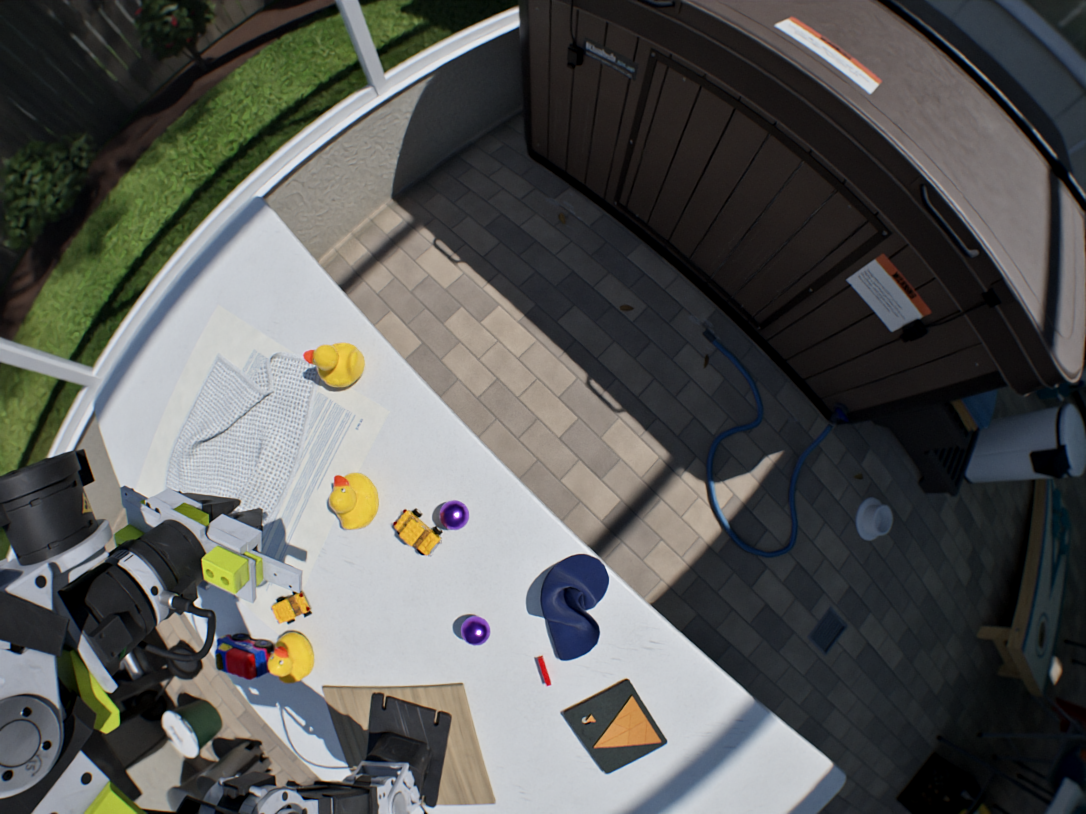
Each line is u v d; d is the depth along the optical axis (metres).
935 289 0.616
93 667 0.102
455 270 1.425
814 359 1.150
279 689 0.488
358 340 0.597
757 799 0.442
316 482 0.555
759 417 1.299
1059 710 0.647
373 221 1.476
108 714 0.101
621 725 0.478
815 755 0.455
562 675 0.503
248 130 1.630
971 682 1.043
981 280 0.481
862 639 1.145
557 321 1.384
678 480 1.280
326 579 0.527
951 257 0.518
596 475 1.286
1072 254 0.436
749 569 1.219
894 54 0.532
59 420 1.313
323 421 0.572
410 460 0.562
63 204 1.336
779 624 1.176
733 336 1.375
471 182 1.506
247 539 0.247
